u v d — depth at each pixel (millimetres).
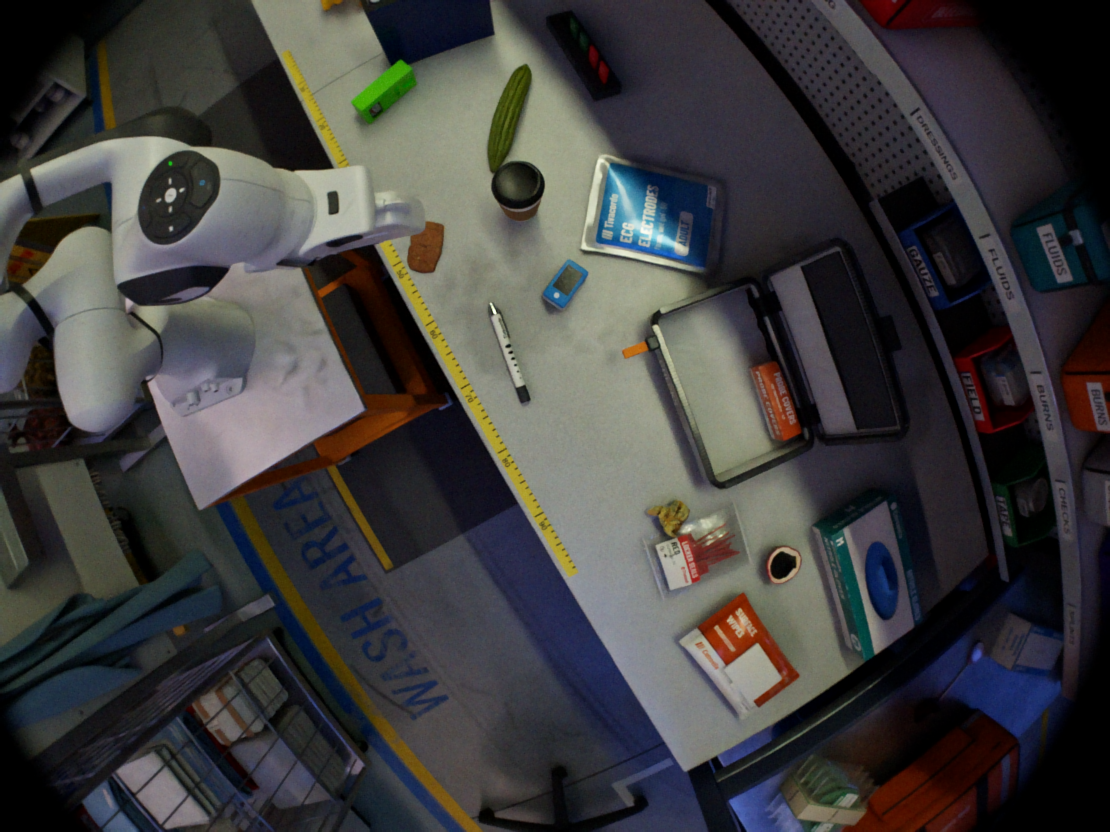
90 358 450
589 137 733
